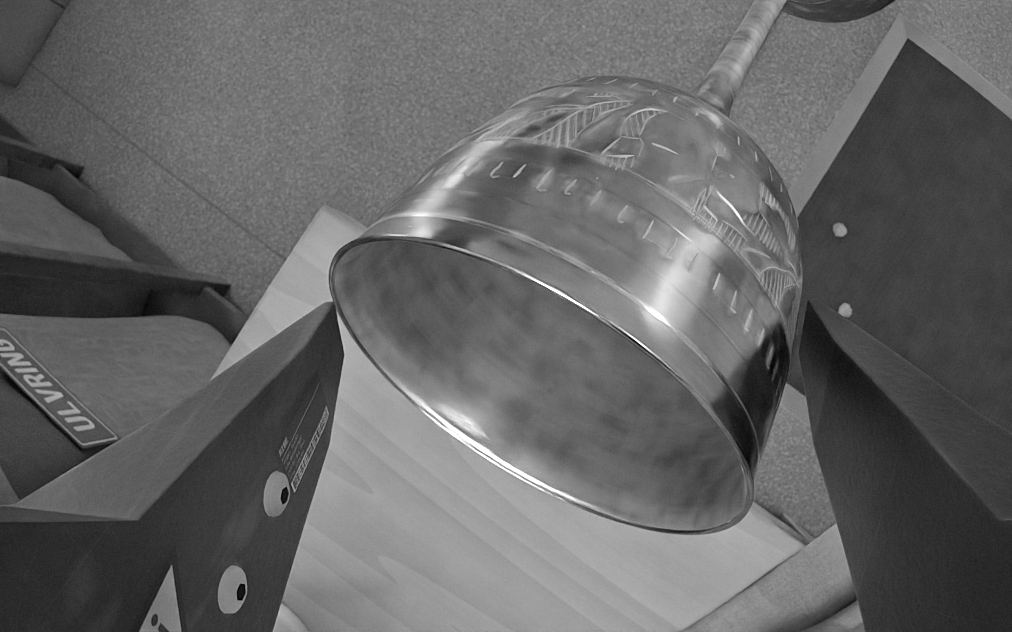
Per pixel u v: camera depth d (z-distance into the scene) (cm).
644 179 10.2
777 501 113.9
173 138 126.6
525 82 119.6
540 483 15.1
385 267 13.5
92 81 129.1
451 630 28.6
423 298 14.7
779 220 11.3
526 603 28.3
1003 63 110.3
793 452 113.8
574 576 28.1
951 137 111.0
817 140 114.1
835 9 18.6
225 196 125.2
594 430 15.3
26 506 7.8
